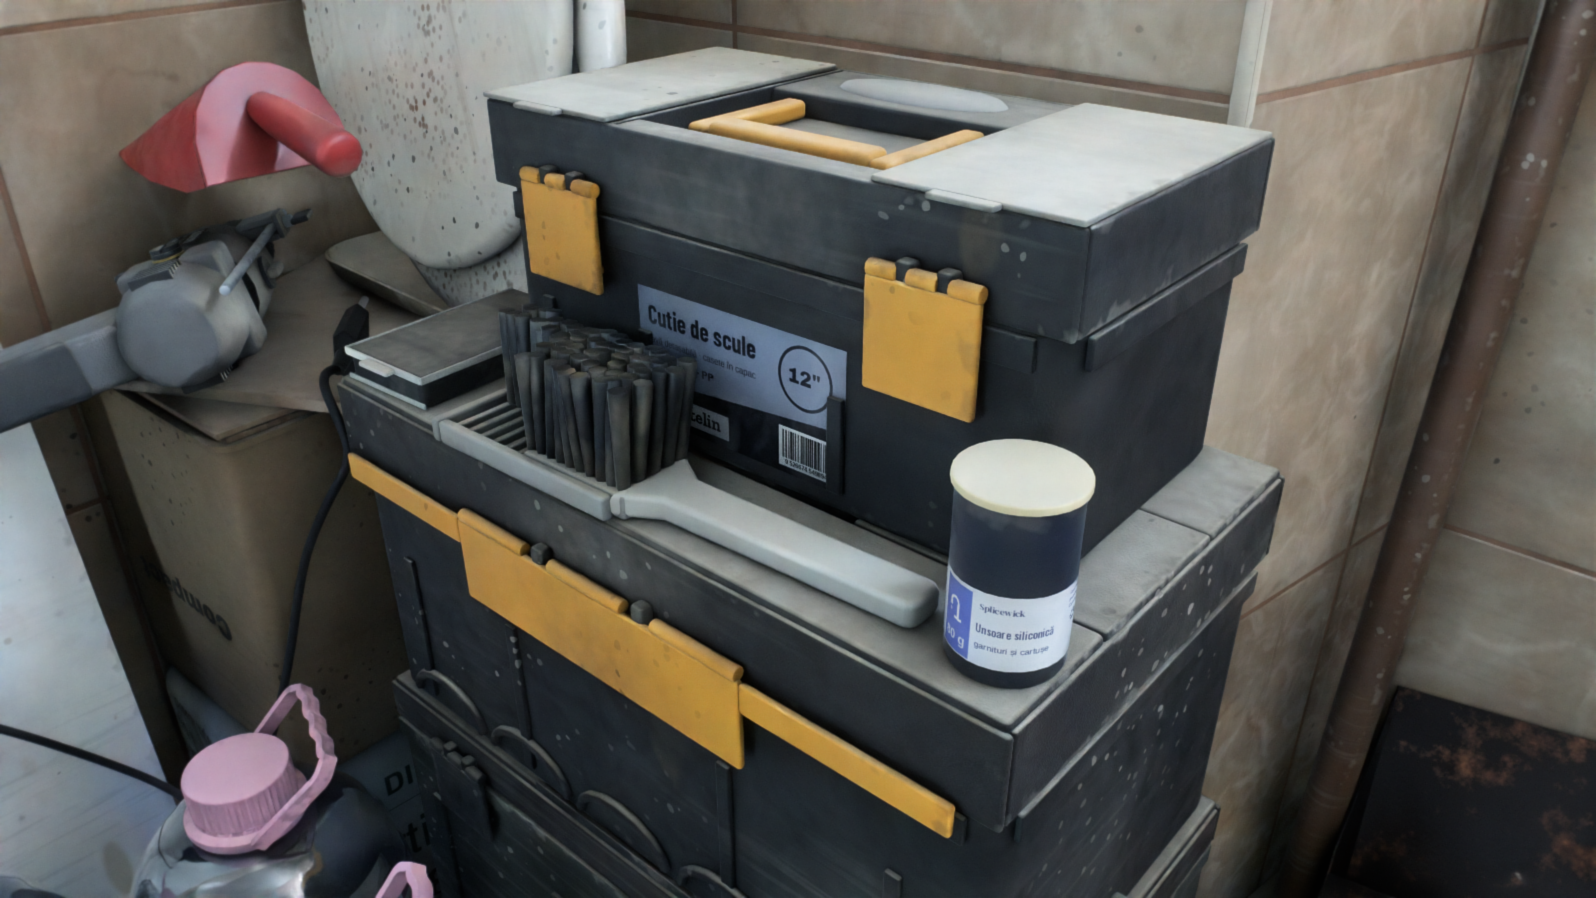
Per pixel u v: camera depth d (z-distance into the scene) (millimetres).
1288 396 667
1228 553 511
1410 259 700
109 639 796
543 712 615
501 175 569
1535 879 818
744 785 510
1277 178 572
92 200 804
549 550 541
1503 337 695
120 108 799
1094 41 570
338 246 887
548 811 647
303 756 797
